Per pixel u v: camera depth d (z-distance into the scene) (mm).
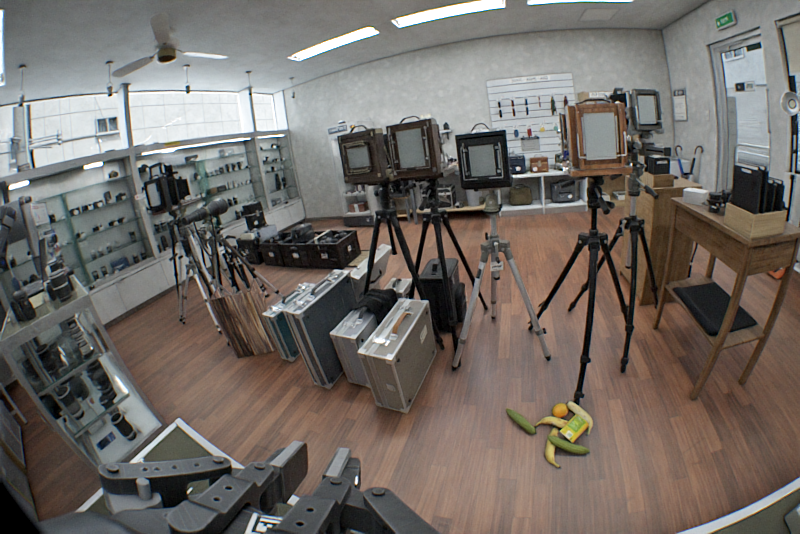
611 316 1504
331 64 3947
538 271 2274
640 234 1232
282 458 92
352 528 64
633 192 1164
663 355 1062
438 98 4075
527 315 1737
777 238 504
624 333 1326
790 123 1078
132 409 718
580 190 3783
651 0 2033
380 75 4211
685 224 1011
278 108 4870
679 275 1379
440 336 1570
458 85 3945
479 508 633
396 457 895
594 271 1062
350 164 1404
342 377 1401
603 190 3727
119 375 908
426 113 4184
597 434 806
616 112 878
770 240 518
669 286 1165
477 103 3943
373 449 939
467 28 3249
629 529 378
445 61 3897
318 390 1301
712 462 432
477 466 813
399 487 754
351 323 1334
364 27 2810
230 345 1515
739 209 621
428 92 4090
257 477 70
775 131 1260
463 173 1098
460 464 834
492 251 1309
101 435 493
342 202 4358
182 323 1938
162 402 1035
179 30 1619
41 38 580
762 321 879
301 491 712
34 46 570
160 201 1627
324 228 4607
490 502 649
